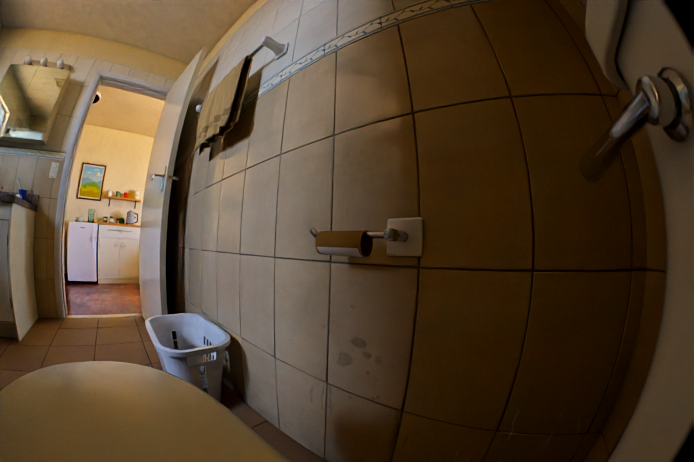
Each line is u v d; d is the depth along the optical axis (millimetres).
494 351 297
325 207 545
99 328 1028
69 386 123
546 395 218
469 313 334
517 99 279
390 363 417
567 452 143
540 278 263
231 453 142
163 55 1458
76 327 896
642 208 130
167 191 1112
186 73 1259
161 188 1129
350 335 481
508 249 302
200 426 168
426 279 389
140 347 996
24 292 557
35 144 670
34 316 653
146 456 99
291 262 608
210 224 968
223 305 857
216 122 807
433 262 383
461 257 352
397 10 424
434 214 386
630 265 148
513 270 296
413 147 413
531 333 261
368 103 481
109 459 72
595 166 70
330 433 494
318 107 581
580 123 205
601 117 171
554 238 251
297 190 609
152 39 1203
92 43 825
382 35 457
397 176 434
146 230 1347
